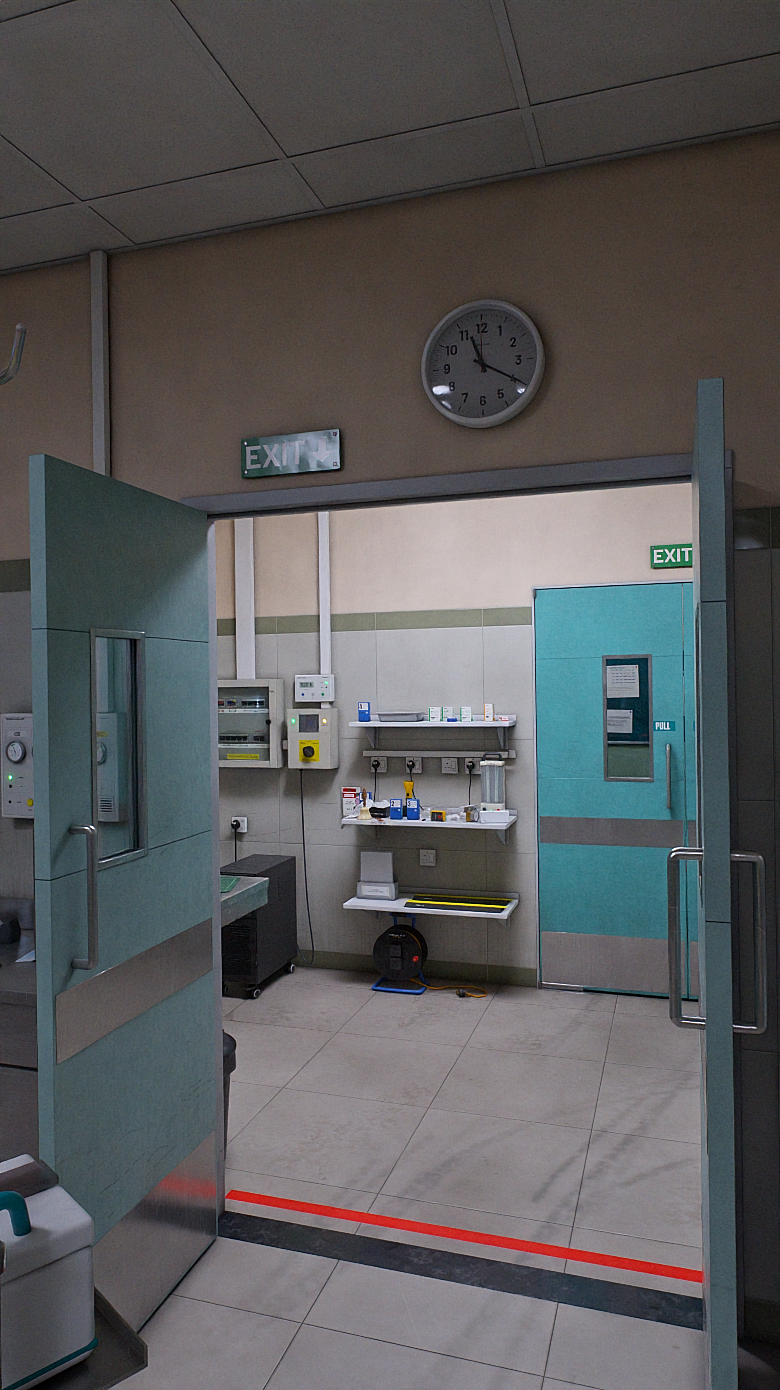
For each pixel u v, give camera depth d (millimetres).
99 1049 2086
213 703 2720
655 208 2229
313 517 5103
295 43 1840
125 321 2699
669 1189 2821
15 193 2377
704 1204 1871
